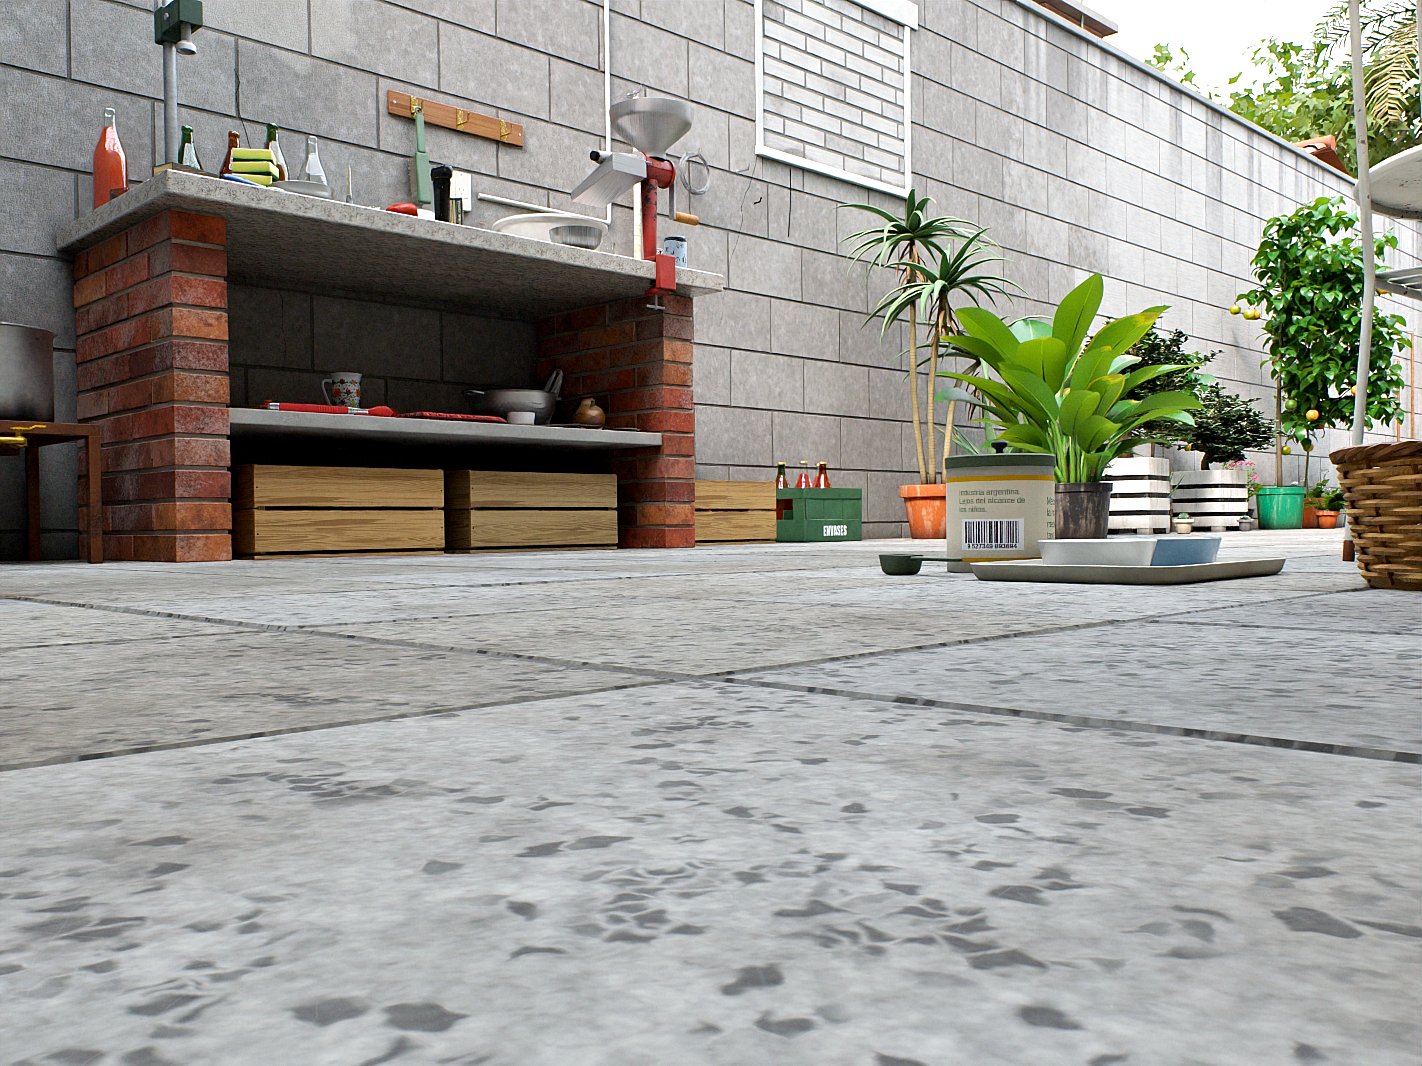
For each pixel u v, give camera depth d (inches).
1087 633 28.49
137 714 17.59
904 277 211.24
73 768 13.42
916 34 213.53
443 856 9.66
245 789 12.23
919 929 7.80
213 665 23.88
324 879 9.06
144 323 105.50
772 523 167.40
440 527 123.03
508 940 7.68
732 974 7.06
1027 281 239.19
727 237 181.05
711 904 8.36
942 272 187.63
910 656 23.97
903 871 9.10
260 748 14.52
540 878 9.03
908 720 16.06
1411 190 96.30
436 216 117.90
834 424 198.18
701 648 26.02
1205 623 30.90
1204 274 295.29
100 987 6.96
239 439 123.51
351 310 138.59
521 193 154.92
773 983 6.91
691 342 175.95
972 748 14.03
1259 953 7.30
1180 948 7.40
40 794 12.11
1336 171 355.36
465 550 126.34
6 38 114.02
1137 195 271.09
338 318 137.49
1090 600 40.14
